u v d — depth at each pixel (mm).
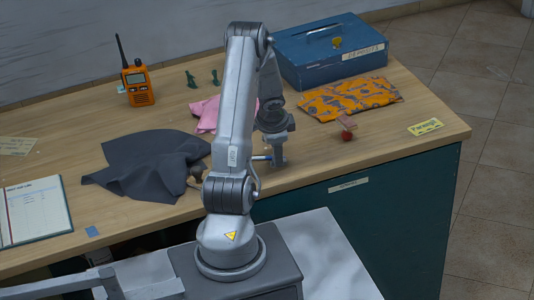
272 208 1782
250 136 1312
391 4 3762
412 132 1824
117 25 3267
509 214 2885
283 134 1603
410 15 3848
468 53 3602
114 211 1686
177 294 1350
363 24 1991
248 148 1295
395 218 2001
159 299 1344
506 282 2671
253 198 1308
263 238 1424
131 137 1851
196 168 1675
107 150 1823
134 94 1896
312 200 1815
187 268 1383
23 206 1696
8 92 3311
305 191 1780
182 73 2026
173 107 1927
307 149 1796
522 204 2918
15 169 1798
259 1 3456
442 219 2088
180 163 1716
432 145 1821
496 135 3190
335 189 1814
